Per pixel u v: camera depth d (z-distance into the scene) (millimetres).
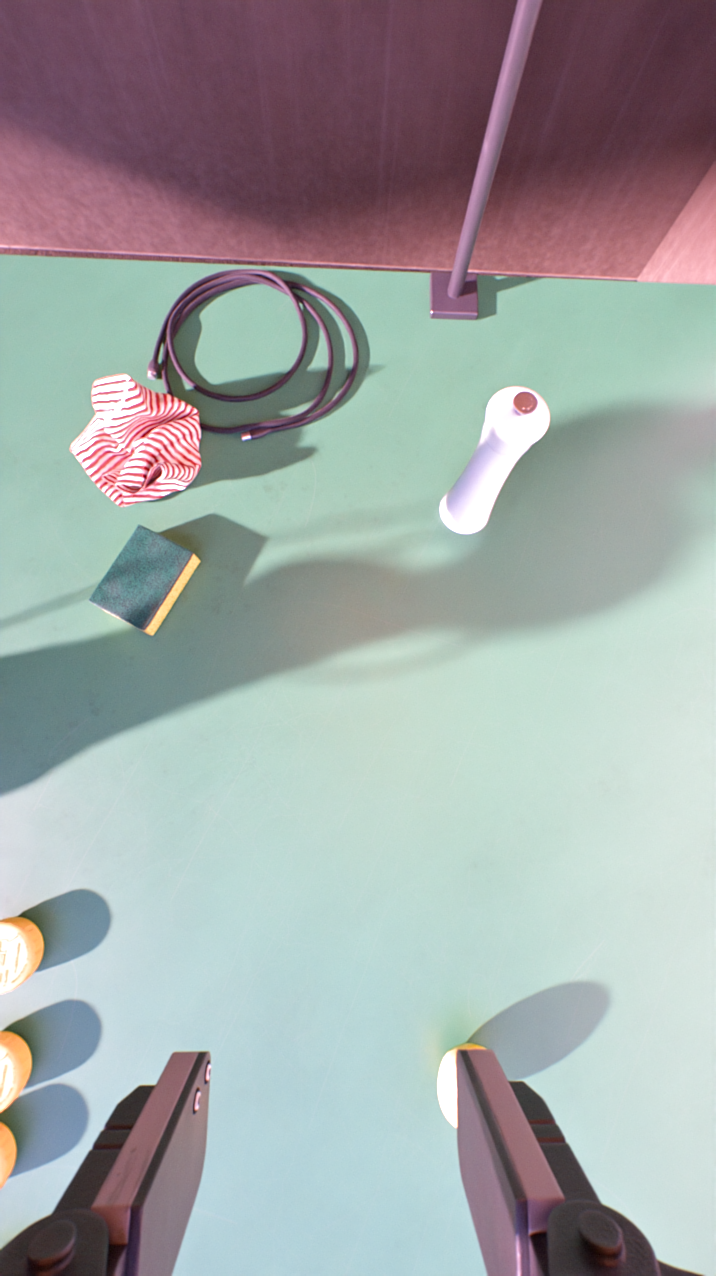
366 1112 515
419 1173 507
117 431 569
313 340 661
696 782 582
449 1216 502
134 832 552
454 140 1210
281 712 579
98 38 1047
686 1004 542
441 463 638
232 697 580
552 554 623
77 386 638
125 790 559
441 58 1065
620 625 611
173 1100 88
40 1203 492
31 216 1414
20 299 656
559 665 600
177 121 1186
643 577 622
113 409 550
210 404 641
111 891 541
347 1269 492
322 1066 520
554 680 597
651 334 681
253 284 672
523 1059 528
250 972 532
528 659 600
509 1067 526
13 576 594
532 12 402
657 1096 526
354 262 1528
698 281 1286
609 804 575
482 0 980
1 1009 519
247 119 1178
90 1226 64
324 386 643
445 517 617
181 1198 86
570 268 1532
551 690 594
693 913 558
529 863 561
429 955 541
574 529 630
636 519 635
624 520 634
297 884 549
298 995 530
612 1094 525
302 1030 525
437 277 670
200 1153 98
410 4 988
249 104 1150
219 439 633
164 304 662
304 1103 514
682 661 606
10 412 629
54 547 602
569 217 1382
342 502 625
